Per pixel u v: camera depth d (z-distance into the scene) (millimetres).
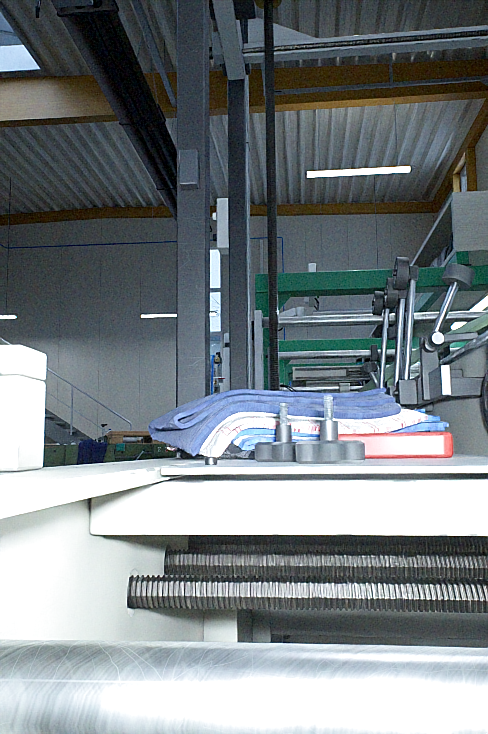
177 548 631
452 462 385
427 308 4125
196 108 1071
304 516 361
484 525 351
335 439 386
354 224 14910
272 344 1425
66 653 225
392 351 2683
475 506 353
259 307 3195
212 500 367
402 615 1811
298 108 9680
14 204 15062
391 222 14832
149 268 15247
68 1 5329
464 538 672
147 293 15168
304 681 209
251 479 381
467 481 356
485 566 549
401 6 8361
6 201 15114
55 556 325
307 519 361
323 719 202
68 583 342
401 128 11579
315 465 346
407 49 1779
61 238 15565
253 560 571
